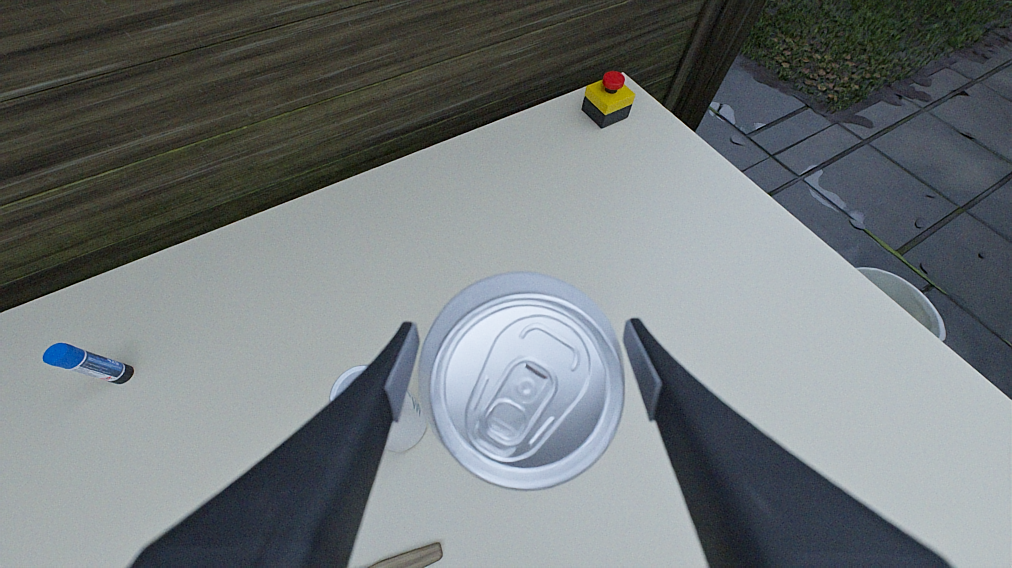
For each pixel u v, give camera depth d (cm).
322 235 63.9
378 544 43.4
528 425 10.7
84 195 56.1
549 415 10.9
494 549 43.2
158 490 45.9
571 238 63.8
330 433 8.2
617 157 72.8
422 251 62.4
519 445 10.8
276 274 60.2
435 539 43.7
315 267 60.9
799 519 6.2
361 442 8.2
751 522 6.2
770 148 179.0
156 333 55.5
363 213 66.1
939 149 179.3
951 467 47.5
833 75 204.9
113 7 43.4
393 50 62.6
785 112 191.4
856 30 227.0
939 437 49.1
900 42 219.3
